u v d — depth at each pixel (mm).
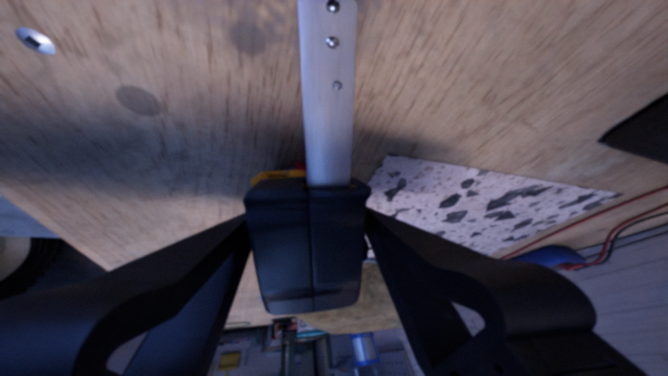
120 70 74
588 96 110
